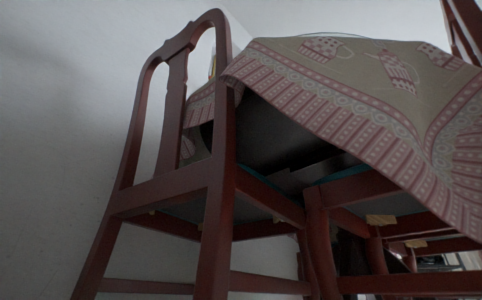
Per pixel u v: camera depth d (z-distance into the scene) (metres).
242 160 0.994
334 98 0.413
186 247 0.852
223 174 0.412
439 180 0.336
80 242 0.624
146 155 0.872
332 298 0.429
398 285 0.381
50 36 0.772
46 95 0.697
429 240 1.038
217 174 0.421
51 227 0.591
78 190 0.666
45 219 0.588
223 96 0.518
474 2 0.474
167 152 0.574
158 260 0.759
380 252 0.730
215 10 0.686
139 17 1.129
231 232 0.378
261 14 2.002
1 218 0.532
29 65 0.693
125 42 1.004
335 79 0.446
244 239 0.793
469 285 0.328
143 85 0.799
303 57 0.493
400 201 0.634
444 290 0.343
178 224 0.770
